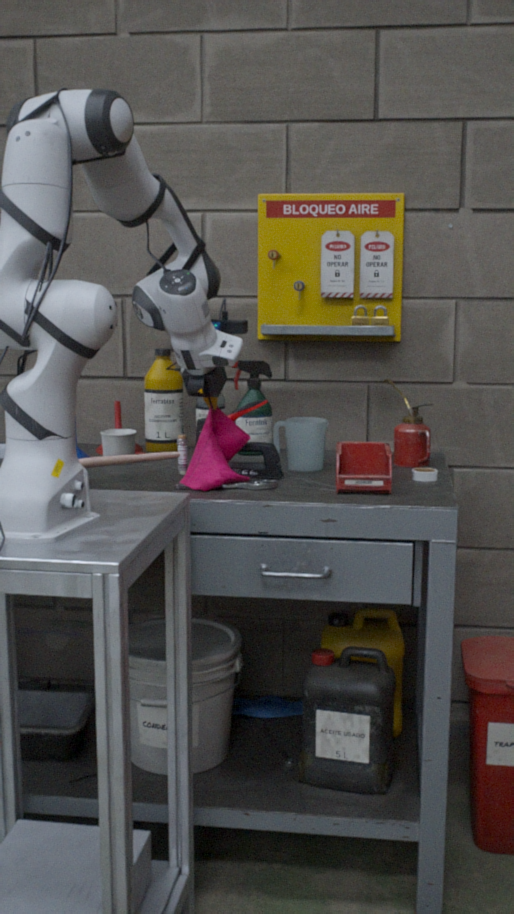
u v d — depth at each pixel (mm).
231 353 1910
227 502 1918
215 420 2060
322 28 2294
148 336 2470
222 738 2208
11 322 1561
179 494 1848
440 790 1968
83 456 2292
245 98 2341
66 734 2182
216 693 2158
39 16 2366
